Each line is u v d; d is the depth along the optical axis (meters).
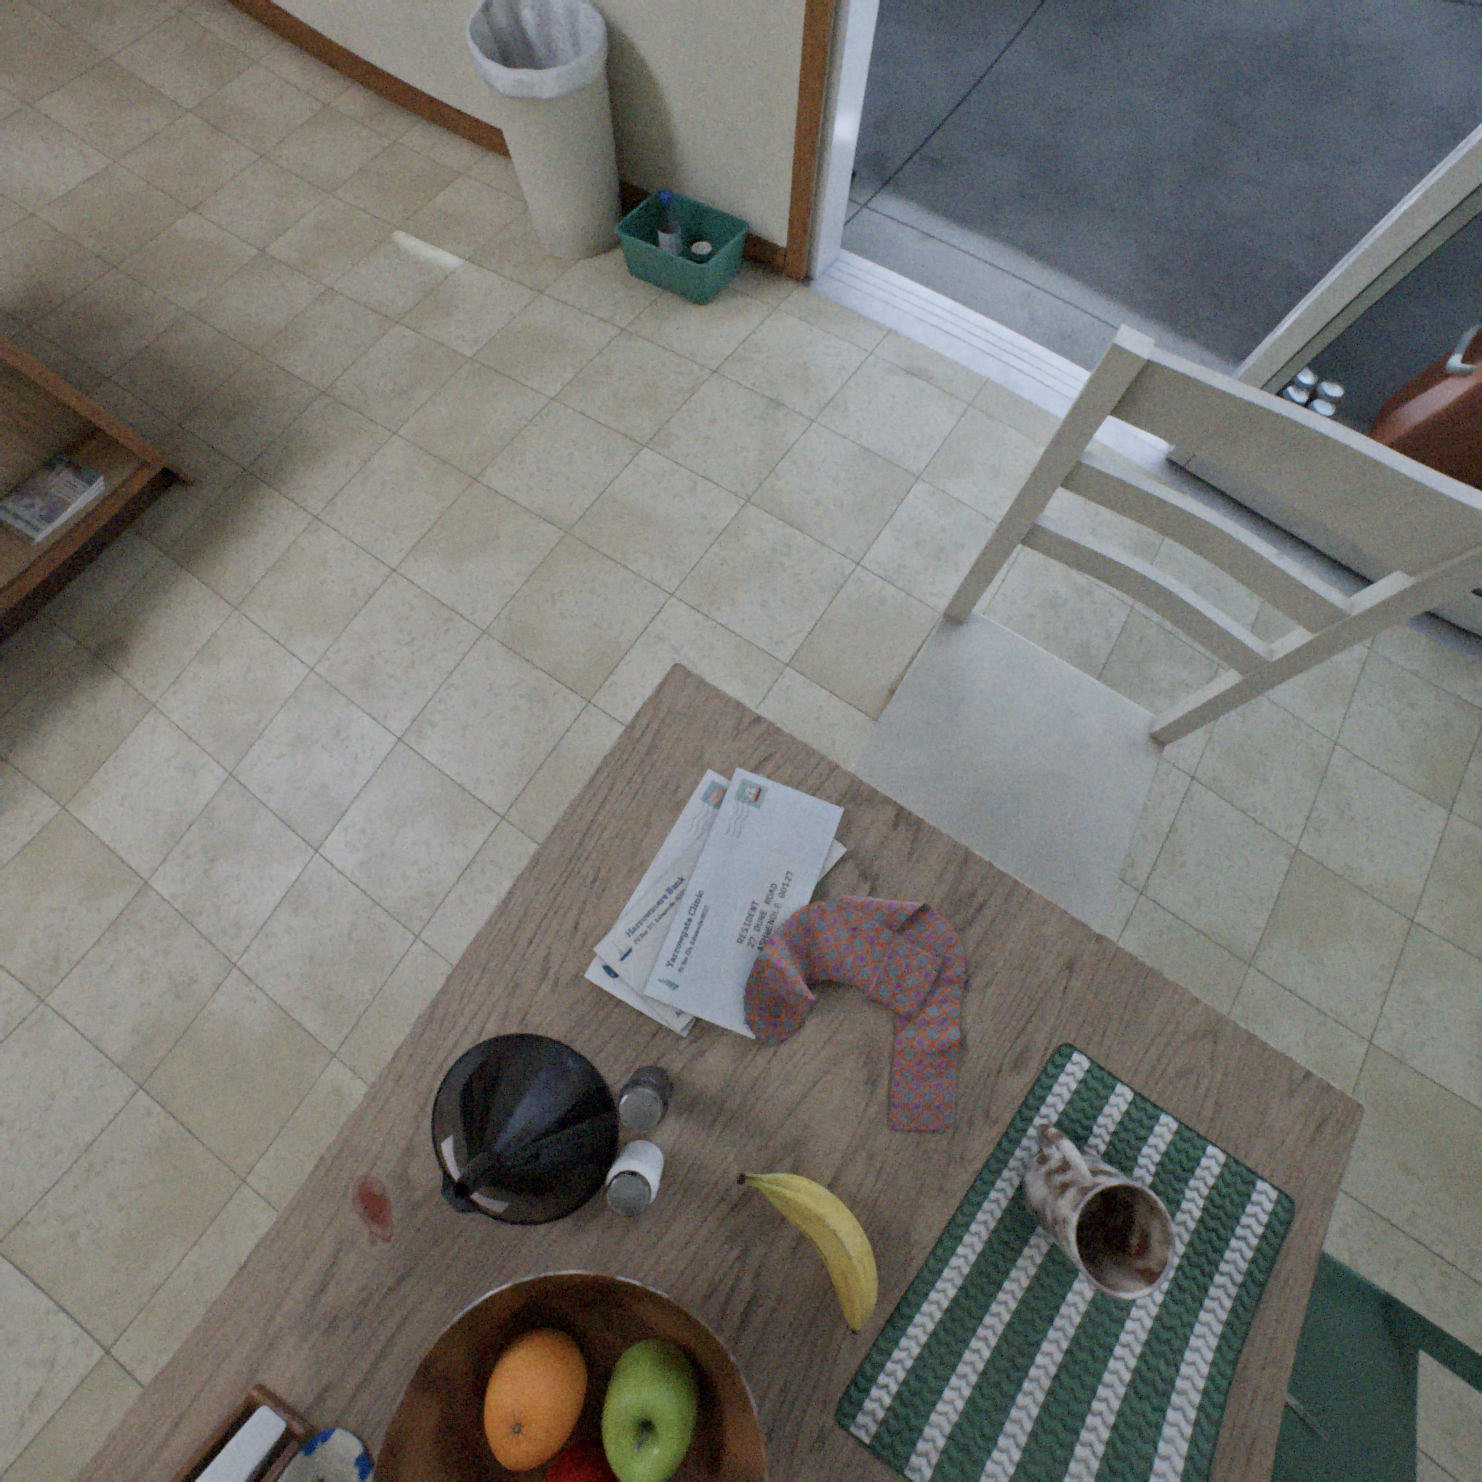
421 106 1.946
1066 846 0.908
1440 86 2.007
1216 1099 0.552
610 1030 0.571
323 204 1.873
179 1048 1.234
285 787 1.381
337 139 1.951
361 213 1.862
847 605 1.498
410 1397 0.427
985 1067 0.563
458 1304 0.508
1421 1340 0.727
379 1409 0.488
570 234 1.708
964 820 0.917
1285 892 1.332
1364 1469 0.721
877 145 1.954
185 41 2.045
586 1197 0.528
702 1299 0.511
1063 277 1.801
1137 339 0.536
